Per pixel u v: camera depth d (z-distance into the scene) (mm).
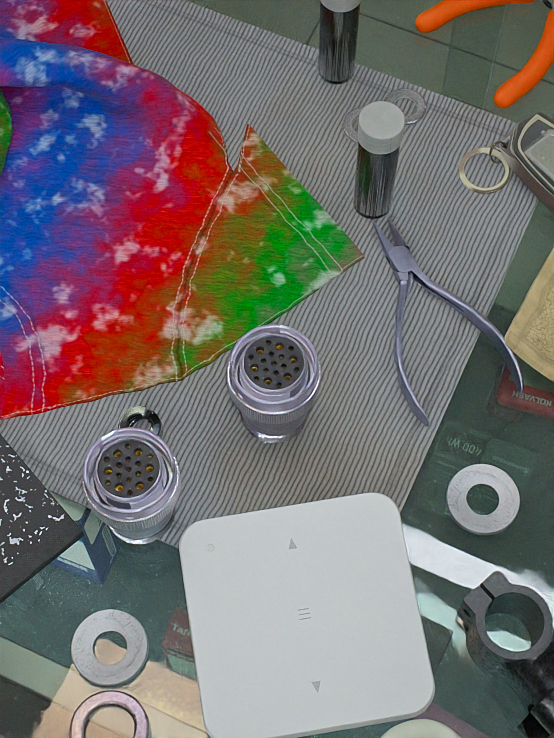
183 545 691
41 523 711
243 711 659
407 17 2003
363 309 770
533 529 1301
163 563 1289
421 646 669
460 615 682
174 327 763
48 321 765
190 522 718
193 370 753
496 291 774
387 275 779
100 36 846
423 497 1285
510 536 1298
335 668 666
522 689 653
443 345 760
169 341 759
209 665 668
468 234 790
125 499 657
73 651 688
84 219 792
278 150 814
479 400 1357
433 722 568
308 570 685
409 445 736
